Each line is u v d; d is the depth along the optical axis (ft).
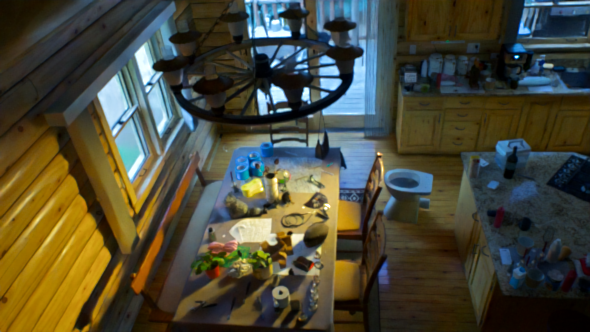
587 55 16.994
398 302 13.029
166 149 15.088
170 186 15.658
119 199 11.402
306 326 9.811
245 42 10.651
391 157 18.501
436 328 12.286
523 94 15.977
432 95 16.395
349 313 12.839
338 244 14.940
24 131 8.713
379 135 19.826
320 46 10.199
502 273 9.935
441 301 12.946
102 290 11.474
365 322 11.693
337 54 8.184
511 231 10.883
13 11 0.587
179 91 8.824
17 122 8.631
